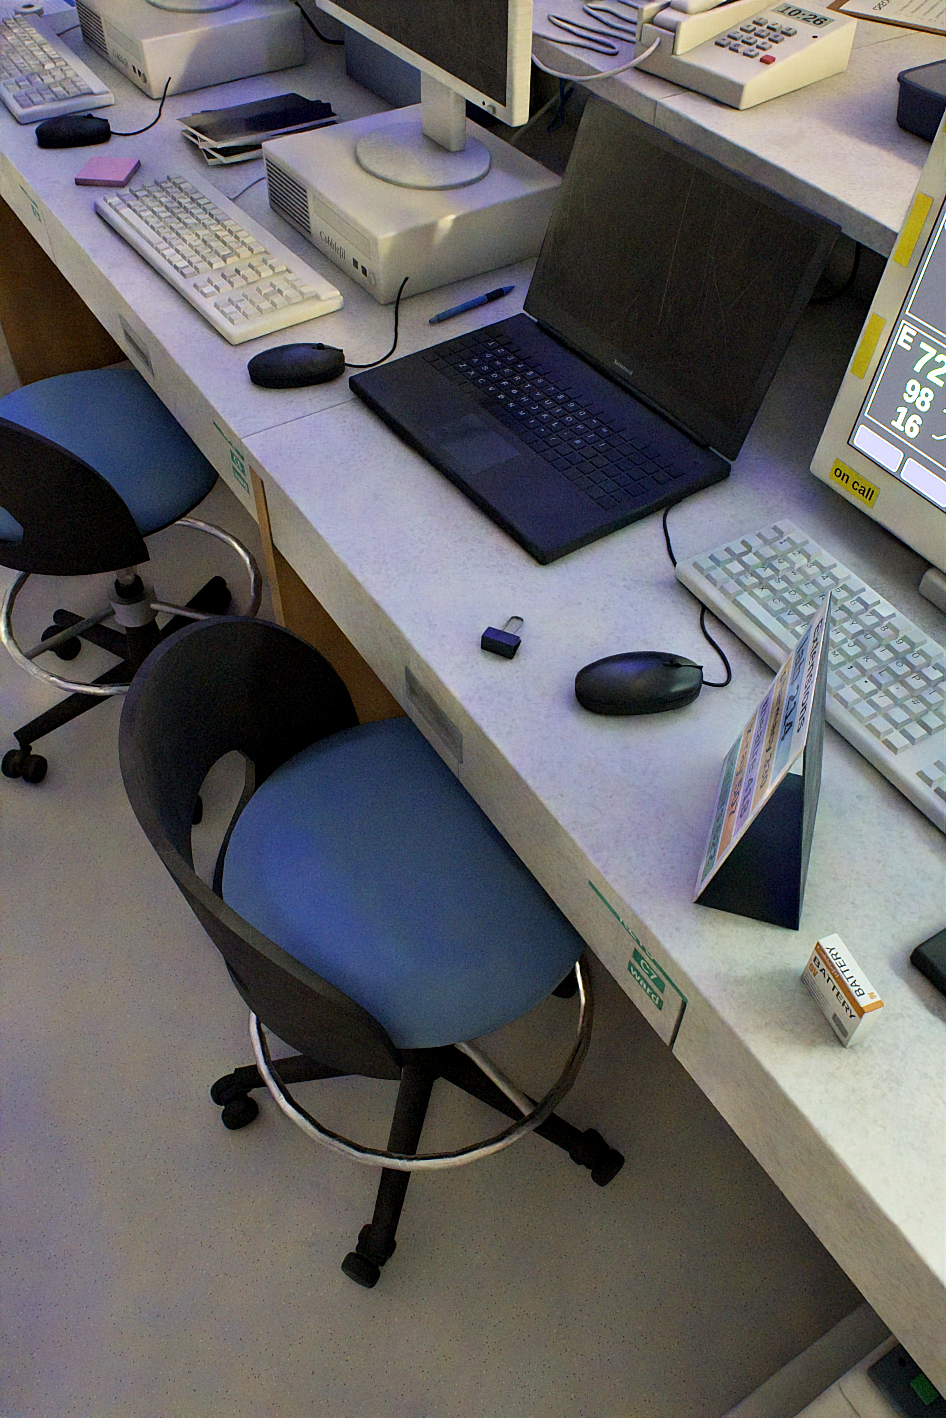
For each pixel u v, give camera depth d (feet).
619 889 2.914
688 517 3.889
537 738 3.243
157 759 3.372
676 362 4.075
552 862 3.321
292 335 4.645
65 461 4.598
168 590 7.477
